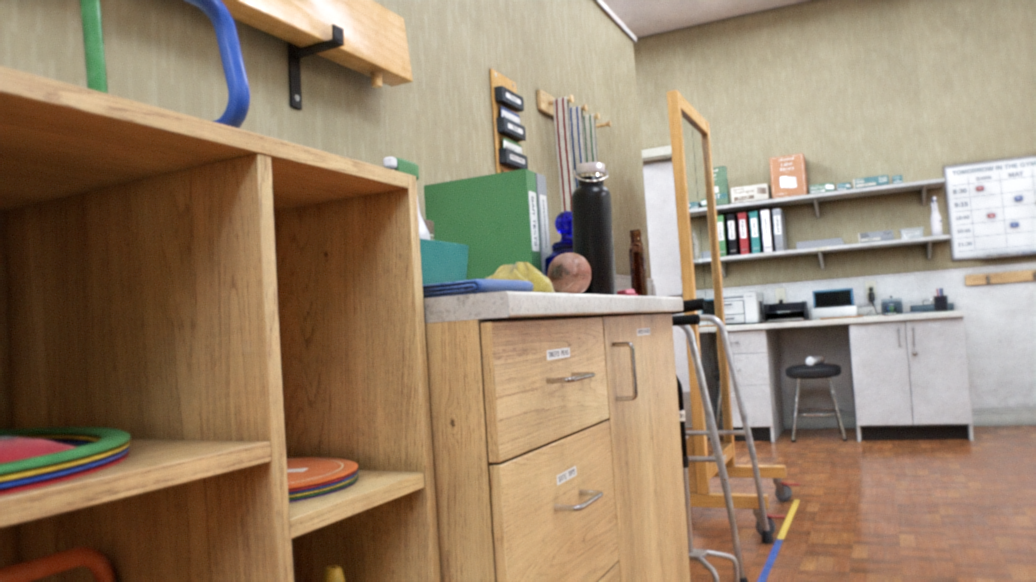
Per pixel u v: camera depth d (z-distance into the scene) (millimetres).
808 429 5269
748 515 3132
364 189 968
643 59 5888
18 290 913
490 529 950
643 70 5887
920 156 5045
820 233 5315
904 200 5085
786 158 5186
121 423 826
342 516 816
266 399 735
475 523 959
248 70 1378
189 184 785
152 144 686
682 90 5753
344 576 1017
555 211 2653
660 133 5822
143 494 809
